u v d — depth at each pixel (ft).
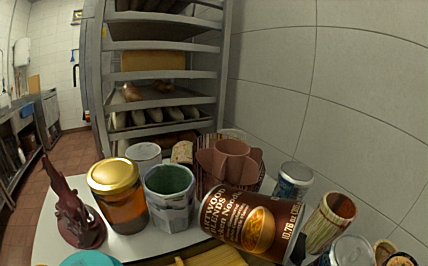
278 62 1.417
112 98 1.972
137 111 1.929
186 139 2.181
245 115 2.008
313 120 1.211
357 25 0.626
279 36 1.314
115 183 0.576
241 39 1.791
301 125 1.331
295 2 1.014
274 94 1.553
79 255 0.283
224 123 2.451
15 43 2.568
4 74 2.489
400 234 0.391
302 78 1.228
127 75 1.318
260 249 0.399
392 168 0.586
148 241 0.693
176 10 2.229
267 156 1.774
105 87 3.040
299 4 0.989
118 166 0.692
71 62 6.448
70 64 6.458
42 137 5.197
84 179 1.035
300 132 1.355
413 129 0.418
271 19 1.324
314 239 0.587
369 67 0.667
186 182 0.885
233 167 0.836
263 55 1.561
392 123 0.581
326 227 0.535
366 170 0.796
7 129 2.535
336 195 0.654
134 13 1.085
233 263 0.582
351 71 0.811
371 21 0.505
